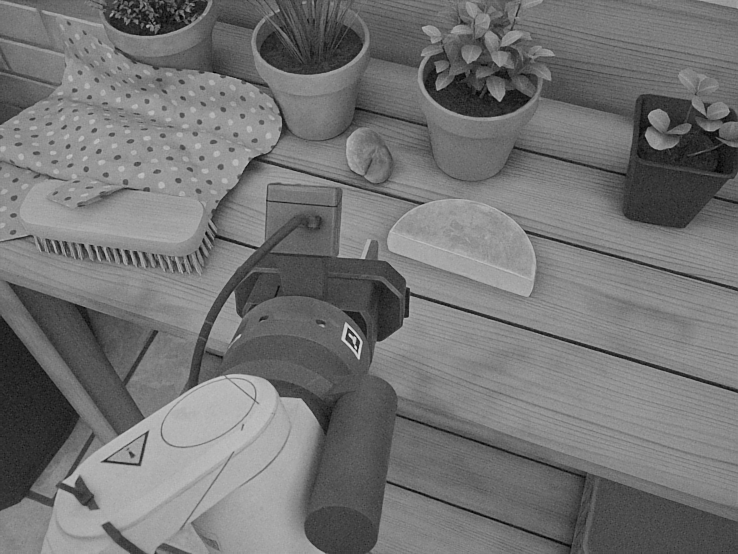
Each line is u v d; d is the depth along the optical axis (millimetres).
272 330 444
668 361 667
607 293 707
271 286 519
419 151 809
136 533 325
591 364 666
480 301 703
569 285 712
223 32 923
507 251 700
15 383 1330
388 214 762
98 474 353
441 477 1144
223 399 373
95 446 1495
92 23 1053
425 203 770
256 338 442
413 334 685
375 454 379
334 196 450
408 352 675
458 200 735
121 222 697
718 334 681
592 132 822
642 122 737
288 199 453
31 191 720
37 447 1422
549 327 687
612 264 725
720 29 718
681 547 1079
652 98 717
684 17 721
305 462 383
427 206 730
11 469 1378
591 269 722
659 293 706
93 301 714
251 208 769
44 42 1120
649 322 689
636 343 677
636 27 746
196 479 336
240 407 363
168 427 368
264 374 418
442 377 661
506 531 1098
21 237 751
